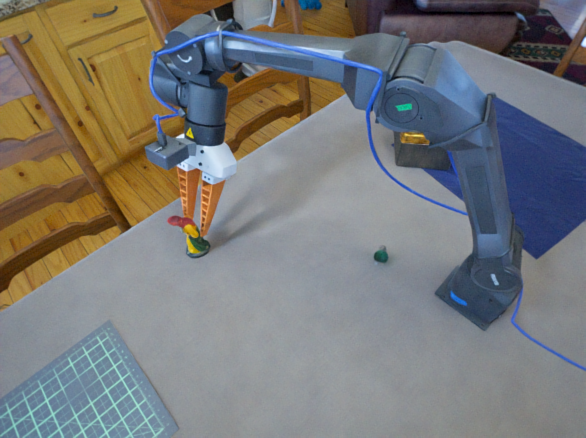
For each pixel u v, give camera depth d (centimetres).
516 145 79.5
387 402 47.7
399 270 60.6
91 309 58.2
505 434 44.4
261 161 79.0
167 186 182.0
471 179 37.4
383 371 50.3
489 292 49.4
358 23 231.9
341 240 65.0
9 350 54.1
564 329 52.7
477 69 101.3
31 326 56.5
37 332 55.9
